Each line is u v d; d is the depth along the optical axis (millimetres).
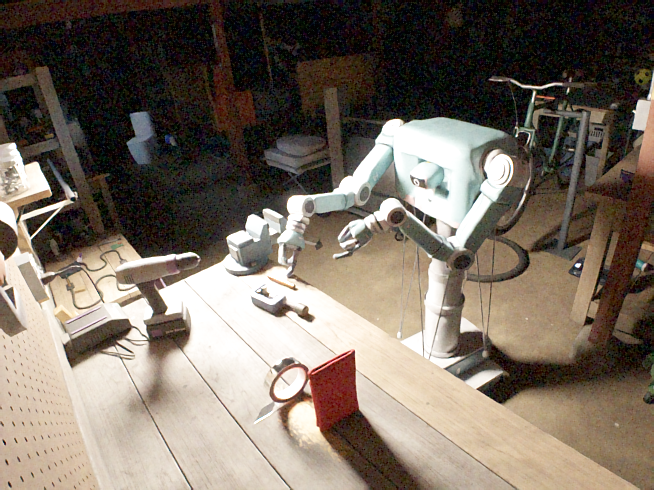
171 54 7691
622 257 1653
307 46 9703
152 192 4788
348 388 767
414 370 903
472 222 1231
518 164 1120
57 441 483
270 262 1373
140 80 5961
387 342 990
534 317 2300
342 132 3386
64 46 6420
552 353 2043
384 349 970
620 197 1763
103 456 757
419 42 5902
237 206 4146
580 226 3180
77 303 1598
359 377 900
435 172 1338
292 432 788
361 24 6600
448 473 683
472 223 1230
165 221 3982
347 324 1062
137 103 7060
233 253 1334
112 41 6822
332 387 737
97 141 7209
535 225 3260
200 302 1203
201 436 792
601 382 1839
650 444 1521
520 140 2392
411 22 5698
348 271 2908
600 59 6922
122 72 7208
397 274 2821
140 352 1026
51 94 1960
